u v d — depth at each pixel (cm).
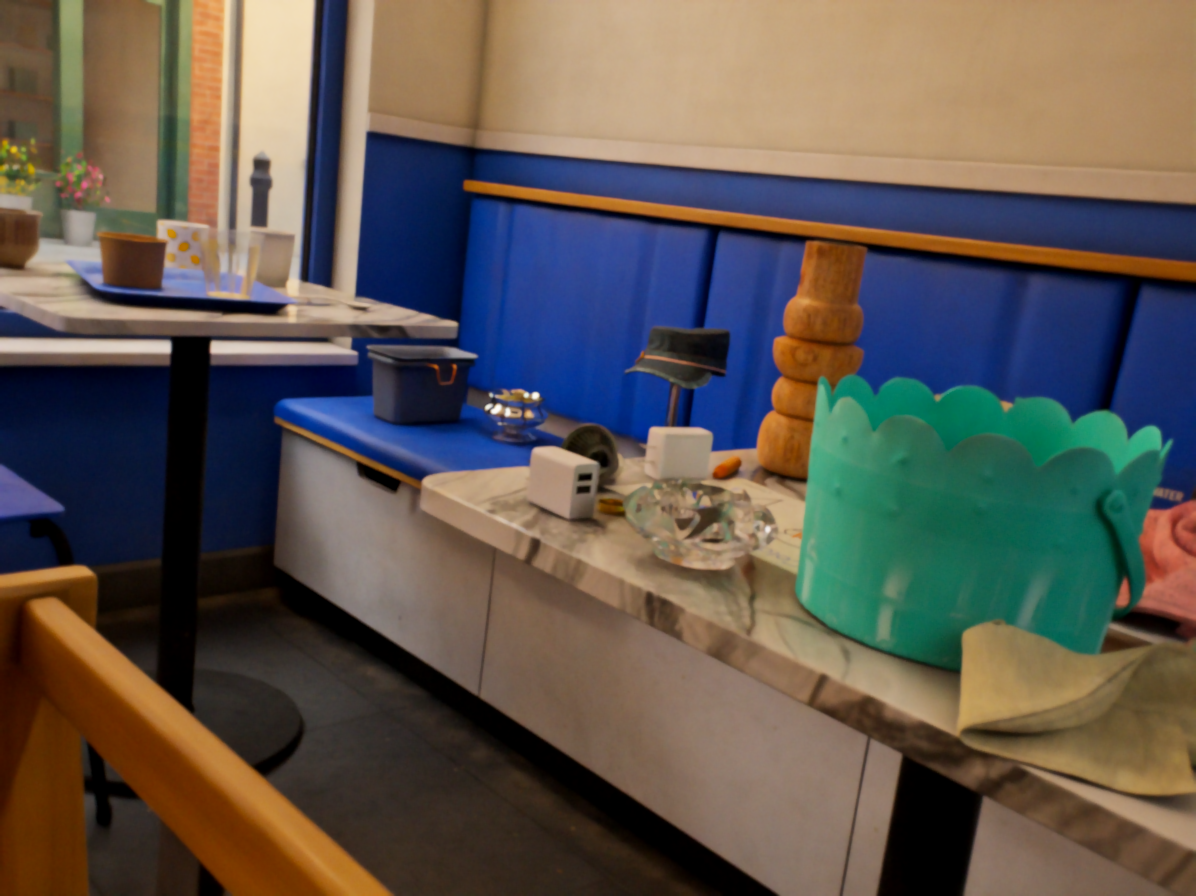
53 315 142.0
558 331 244.7
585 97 246.7
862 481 61.0
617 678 175.6
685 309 218.0
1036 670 55.7
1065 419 71.3
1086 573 59.0
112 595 242.9
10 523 227.2
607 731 178.1
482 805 185.1
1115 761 51.7
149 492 243.8
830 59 201.1
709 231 213.5
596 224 234.7
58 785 62.6
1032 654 56.7
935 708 55.4
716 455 106.3
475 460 210.0
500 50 266.5
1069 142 172.0
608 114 241.9
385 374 230.2
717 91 219.9
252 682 213.5
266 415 256.9
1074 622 60.0
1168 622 73.0
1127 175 165.3
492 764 198.3
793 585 71.1
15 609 57.8
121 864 160.4
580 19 246.3
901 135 191.9
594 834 180.8
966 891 134.7
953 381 178.0
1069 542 57.8
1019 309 171.0
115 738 50.1
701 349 186.9
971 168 182.1
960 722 52.2
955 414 74.5
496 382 262.1
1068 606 59.4
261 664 226.5
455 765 196.5
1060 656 57.1
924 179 188.0
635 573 69.6
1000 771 51.3
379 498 222.2
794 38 206.4
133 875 158.4
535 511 80.4
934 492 58.3
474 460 209.9
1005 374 172.9
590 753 181.3
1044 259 165.4
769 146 211.7
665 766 169.2
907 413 74.7
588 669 180.4
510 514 78.9
